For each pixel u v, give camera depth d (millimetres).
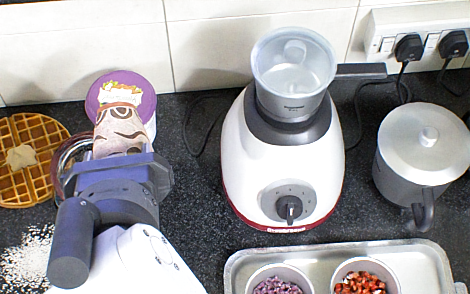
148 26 1048
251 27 1075
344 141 1175
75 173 746
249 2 1021
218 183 1138
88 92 1086
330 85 1228
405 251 1076
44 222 1106
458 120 1026
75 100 1210
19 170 1131
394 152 997
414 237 1094
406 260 1075
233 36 1090
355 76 904
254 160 984
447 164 986
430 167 983
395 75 1238
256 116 966
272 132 954
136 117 870
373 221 1106
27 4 976
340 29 1102
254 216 1042
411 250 1076
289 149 960
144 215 651
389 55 1108
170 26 1052
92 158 825
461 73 1240
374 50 1091
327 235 1095
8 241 1091
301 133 953
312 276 1063
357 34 1120
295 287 1033
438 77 1157
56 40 1055
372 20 1061
